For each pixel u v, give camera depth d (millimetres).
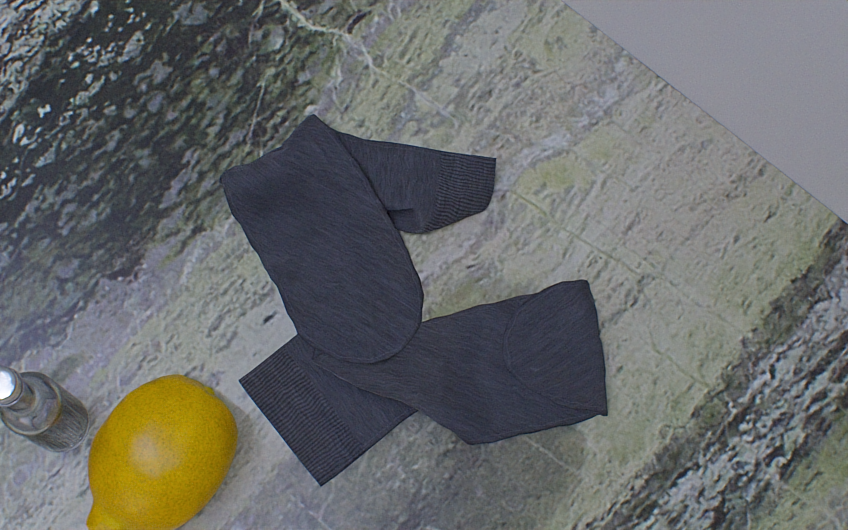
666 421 917
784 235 945
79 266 937
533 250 941
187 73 967
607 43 974
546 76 968
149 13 976
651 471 910
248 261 938
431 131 959
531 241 942
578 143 958
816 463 911
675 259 940
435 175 938
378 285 931
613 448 913
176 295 933
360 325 919
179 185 949
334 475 906
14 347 925
